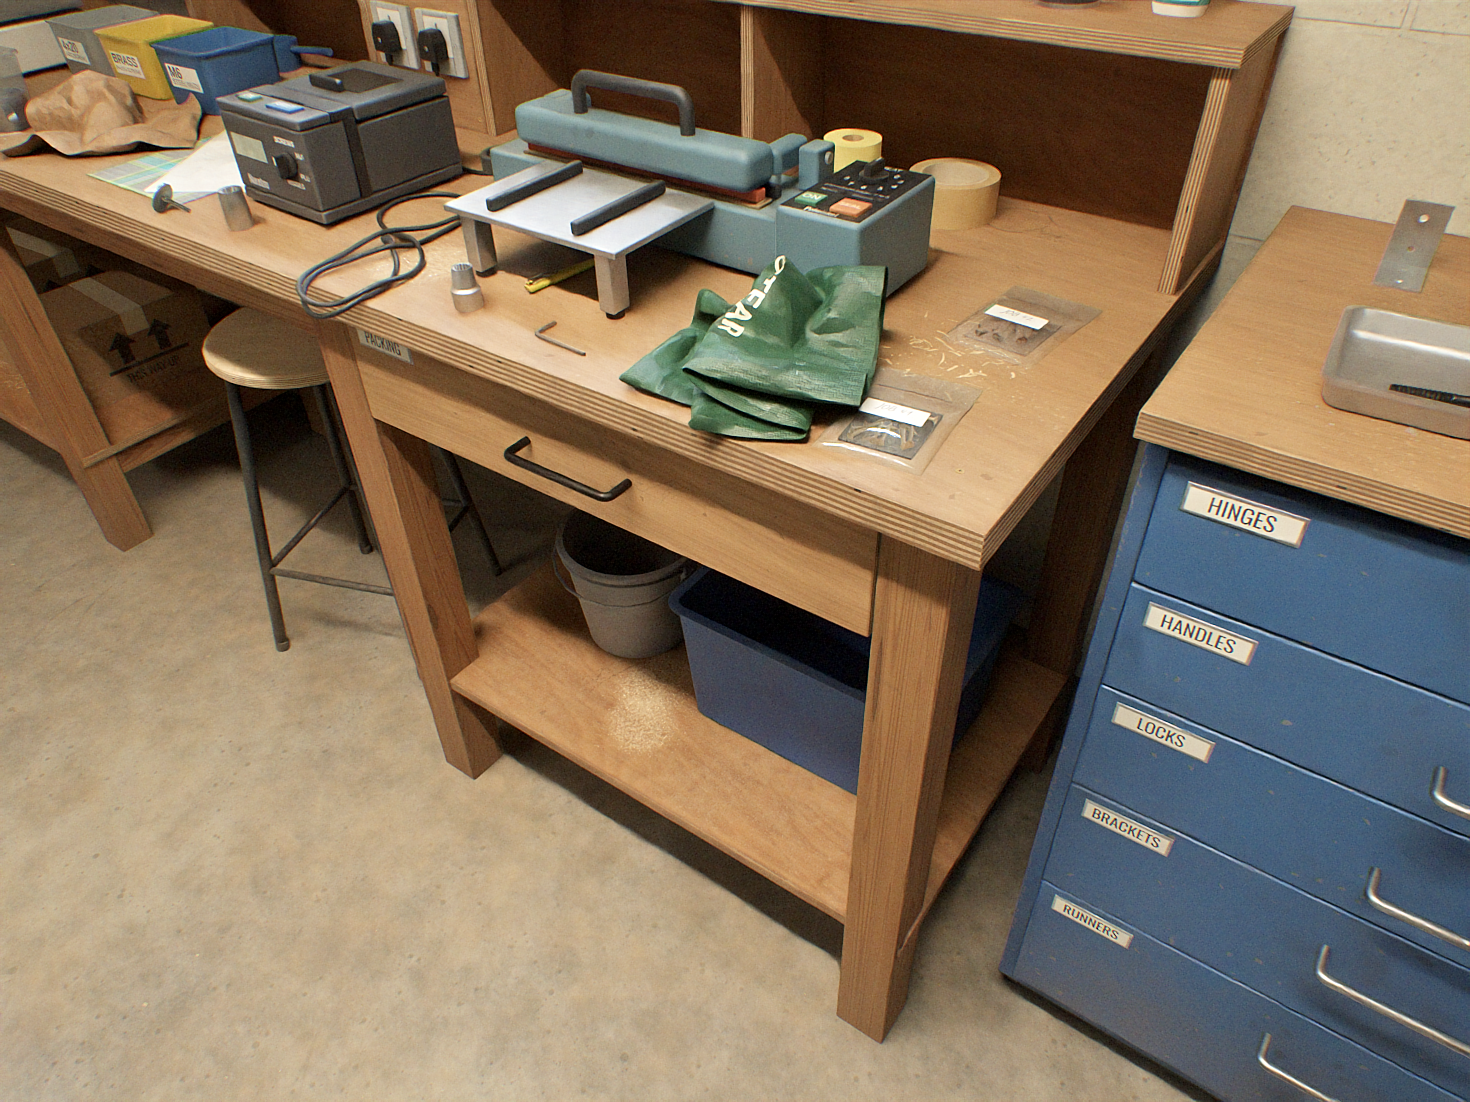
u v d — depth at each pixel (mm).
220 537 2244
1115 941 1171
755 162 1035
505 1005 1412
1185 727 952
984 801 1371
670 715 1501
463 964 1460
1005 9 1033
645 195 1070
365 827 1645
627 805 1668
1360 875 925
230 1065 1357
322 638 1989
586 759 1441
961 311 1041
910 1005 1400
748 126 1249
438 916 1520
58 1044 1383
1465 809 790
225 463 2470
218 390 2269
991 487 805
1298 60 1043
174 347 2289
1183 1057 1213
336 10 1818
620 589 1467
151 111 1621
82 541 2244
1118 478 1317
